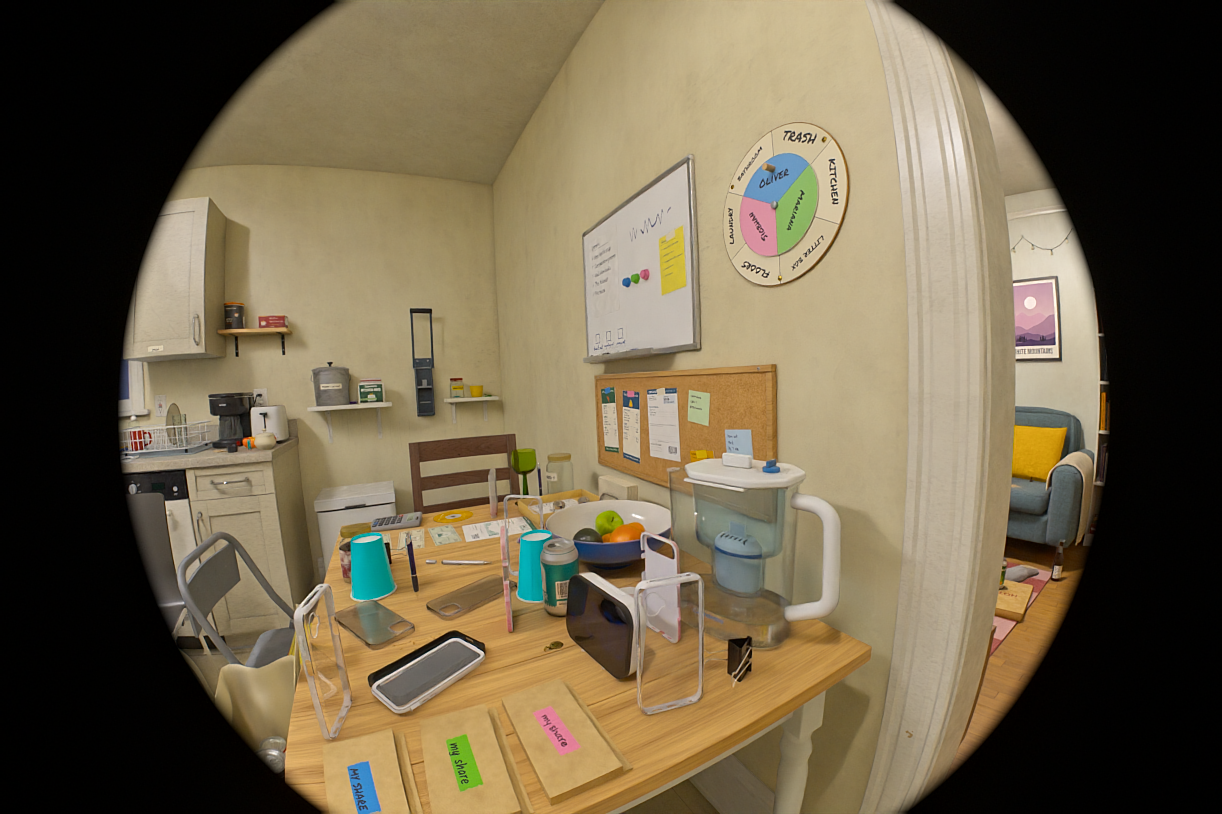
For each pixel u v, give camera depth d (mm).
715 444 970
